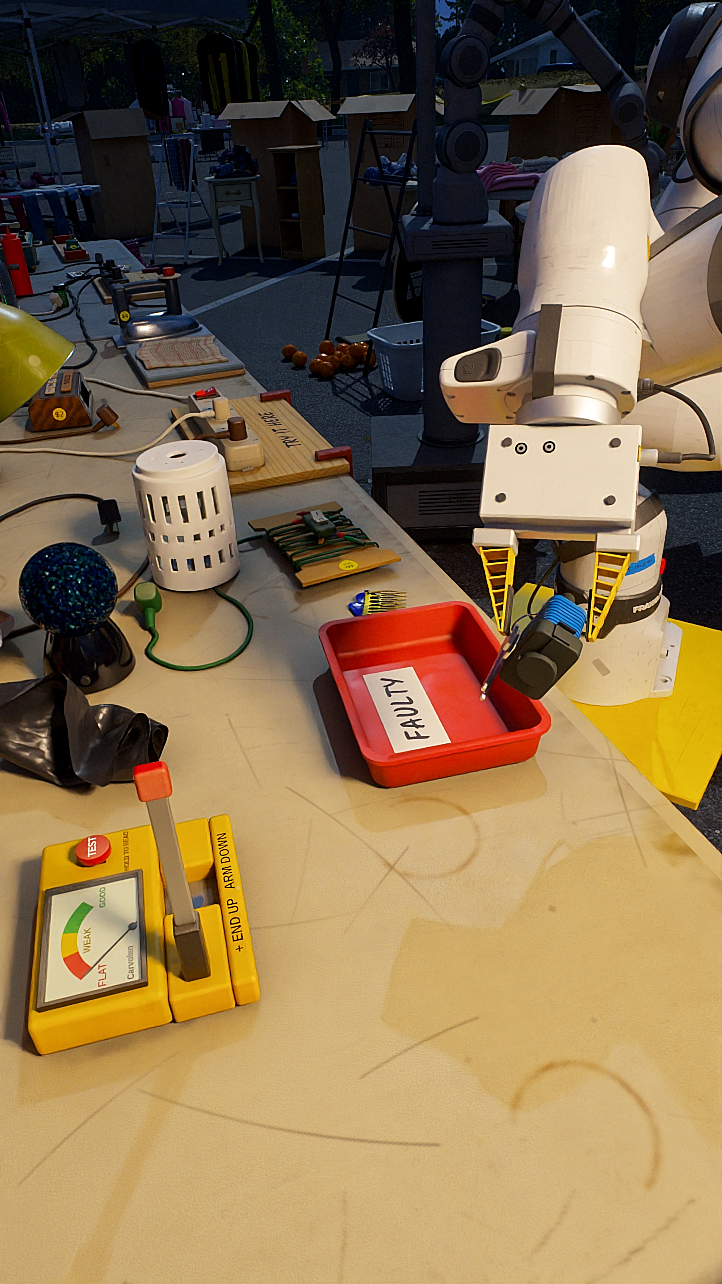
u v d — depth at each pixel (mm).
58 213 7339
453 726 749
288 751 736
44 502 1224
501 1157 450
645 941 558
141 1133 469
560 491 543
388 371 3927
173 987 513
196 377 1710
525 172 4634
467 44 2051
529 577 2484
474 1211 429
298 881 614
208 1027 520
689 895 587
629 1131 458
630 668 979
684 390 792
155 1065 501
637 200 559
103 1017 499
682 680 1030
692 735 944
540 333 542
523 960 550
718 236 542
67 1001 497
